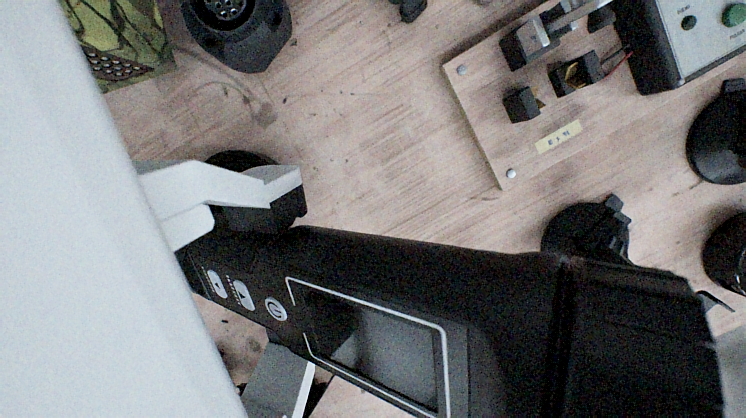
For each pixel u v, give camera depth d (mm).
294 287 69
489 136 249
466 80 240
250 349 303
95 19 165
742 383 1214
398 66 249
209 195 57
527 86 230
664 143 261
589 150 263
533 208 273
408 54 247
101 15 169
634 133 260
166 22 242
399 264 57
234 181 63
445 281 50
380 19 242
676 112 256
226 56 218
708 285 289
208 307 294
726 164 249
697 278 287
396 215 275
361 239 68
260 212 77
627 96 242
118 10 181
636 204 273
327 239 71
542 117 246
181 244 52
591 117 246
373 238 68
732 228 264
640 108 244
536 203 272
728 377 1208
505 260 52
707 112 250
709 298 174
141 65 207
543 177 268
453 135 260
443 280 51
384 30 243
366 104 255
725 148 244
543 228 277
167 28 243
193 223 54
